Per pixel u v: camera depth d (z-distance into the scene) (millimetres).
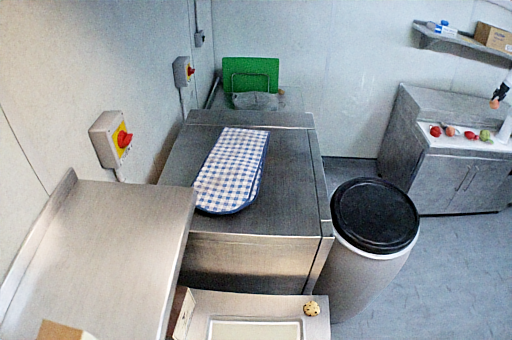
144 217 492
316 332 807
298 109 1875
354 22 1844
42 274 381
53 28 435
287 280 927
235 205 798
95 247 435
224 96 2019
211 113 1234
